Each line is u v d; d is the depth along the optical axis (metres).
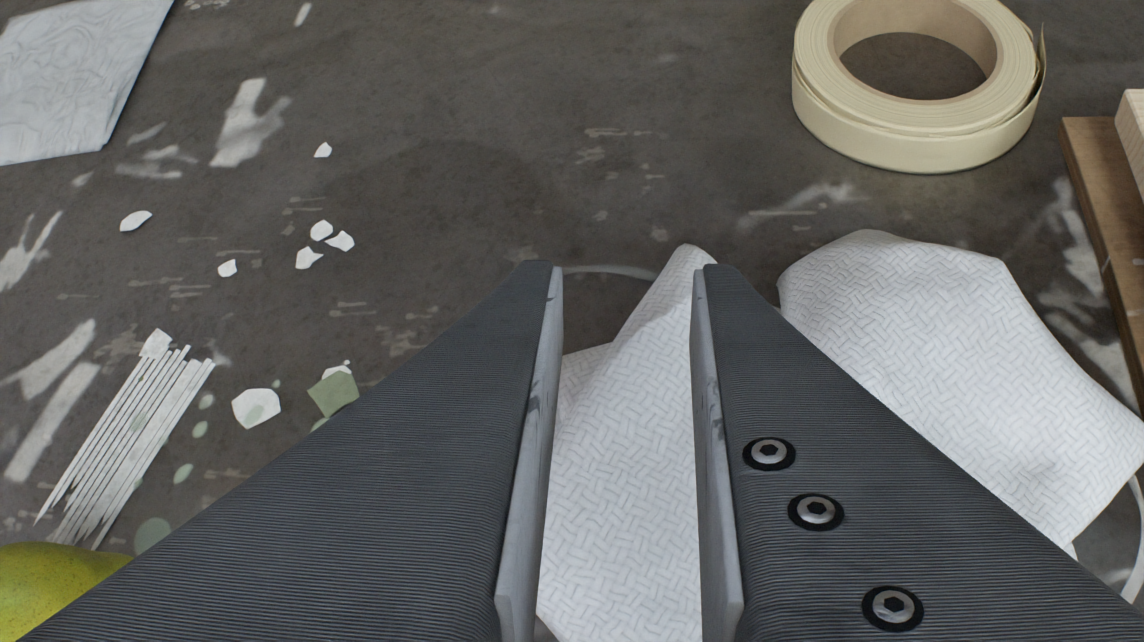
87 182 0.494
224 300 0.427
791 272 0.348
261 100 0.505
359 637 0.065
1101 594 0.067
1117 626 0.063
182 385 0.402
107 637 0.064
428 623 0.067
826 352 0.301
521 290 0.113
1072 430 0.276
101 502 0.374
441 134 0.465
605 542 0.276
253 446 0.380
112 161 0.500
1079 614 0.065
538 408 0.093
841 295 0.315
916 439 0.086
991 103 0.391
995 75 0.400
